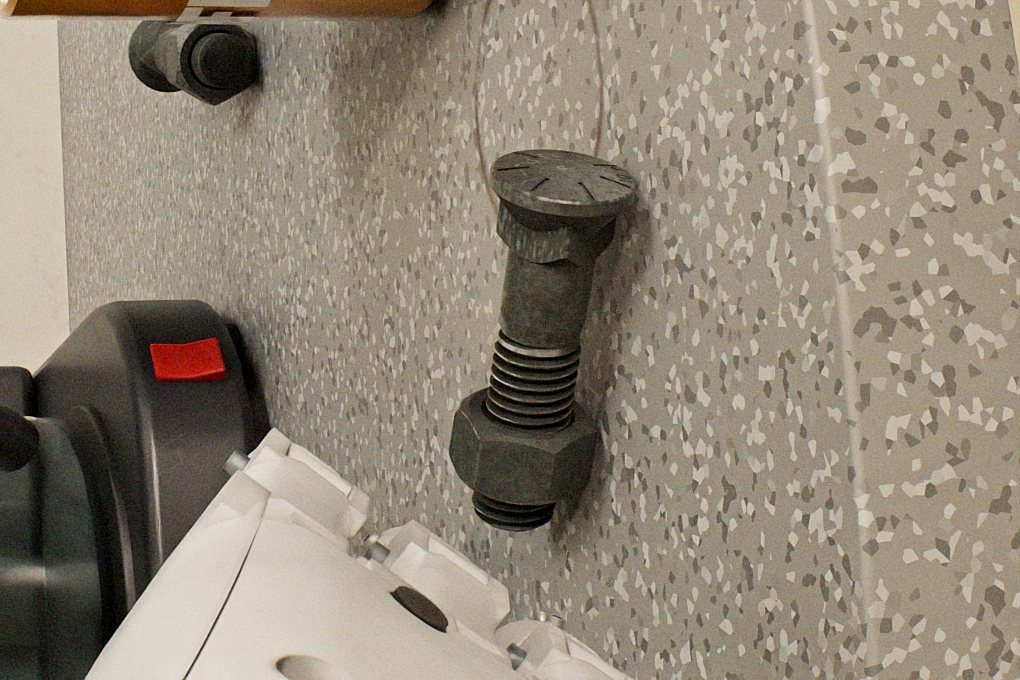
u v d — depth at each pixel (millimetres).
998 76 296
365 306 488
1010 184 292
